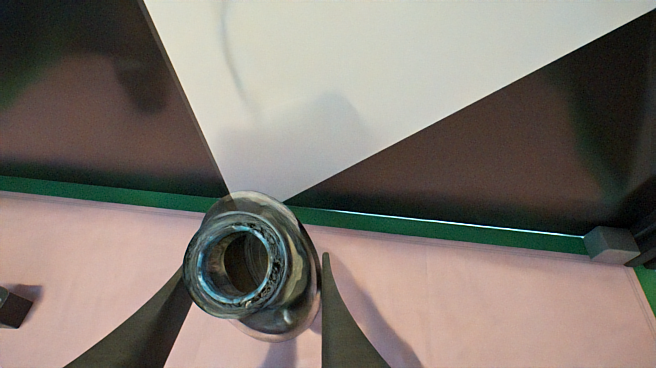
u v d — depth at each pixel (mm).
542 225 340
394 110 248
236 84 248
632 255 309
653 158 250
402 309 304
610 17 178
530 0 176
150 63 244
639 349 281
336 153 295
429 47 205
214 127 289
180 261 337
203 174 350
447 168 291
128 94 272
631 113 222
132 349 116
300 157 306
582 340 286
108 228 362
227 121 281
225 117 278
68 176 392
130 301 313
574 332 290
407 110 246
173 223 365
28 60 257
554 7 178
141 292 319
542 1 176
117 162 354
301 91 245
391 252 339
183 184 371
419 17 191
